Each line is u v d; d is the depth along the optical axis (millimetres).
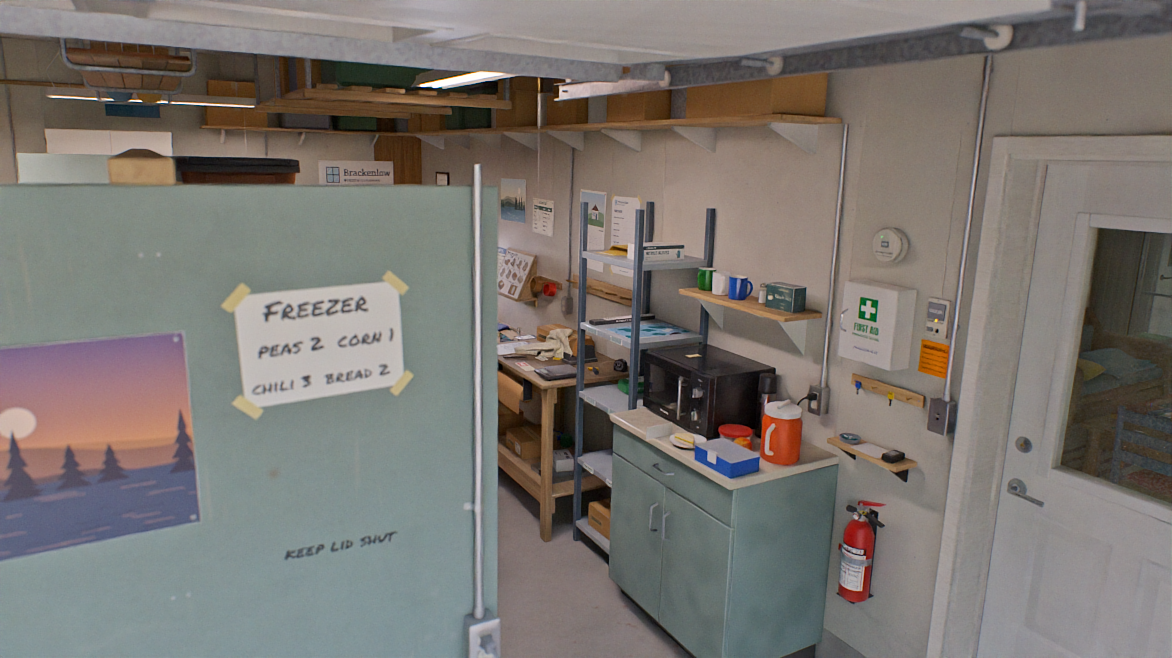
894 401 2740
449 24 1383
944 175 2499
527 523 4270
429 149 6924
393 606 1543
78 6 1361
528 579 3708
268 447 1362
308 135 6619
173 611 1334
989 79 2330
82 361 1193
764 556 2870
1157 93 1962
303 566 1435
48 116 5702
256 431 1346
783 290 2994
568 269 4754
